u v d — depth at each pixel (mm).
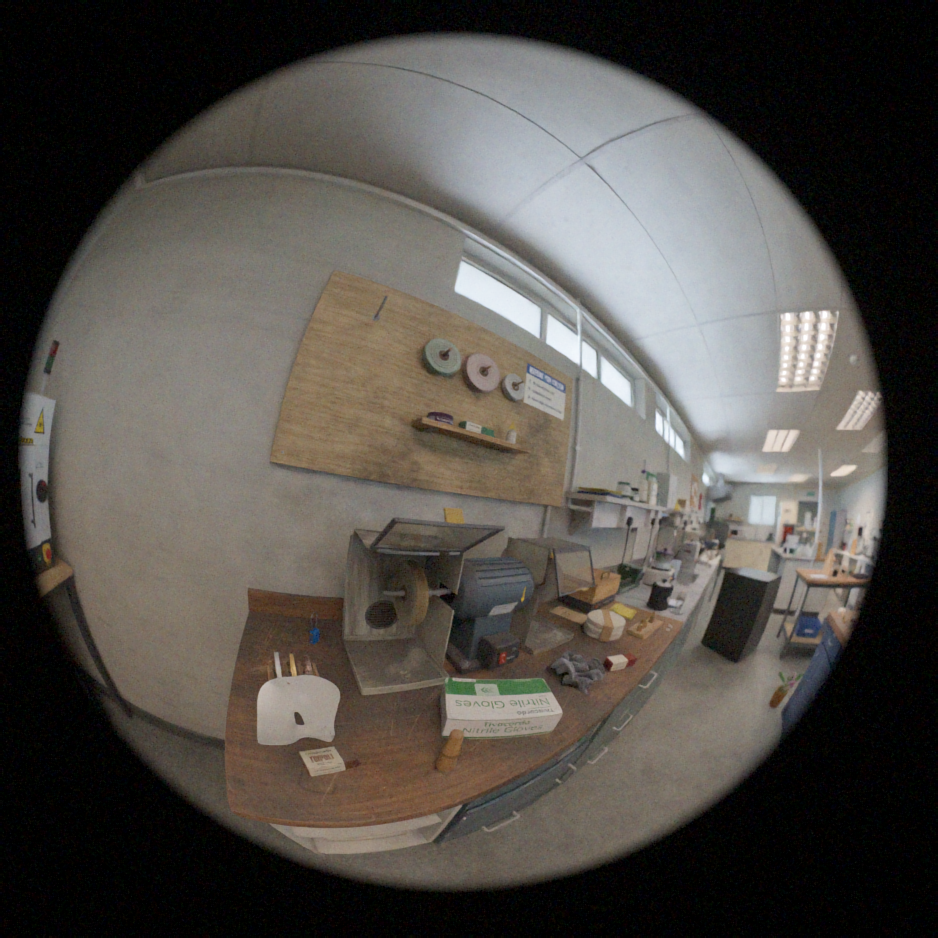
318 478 651
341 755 189
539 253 980
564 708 369
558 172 502
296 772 133
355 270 670
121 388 310
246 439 551
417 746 261
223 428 516
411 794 152
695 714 620
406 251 751
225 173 289
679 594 973
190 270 383
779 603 1290
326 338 628
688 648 1481
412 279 768
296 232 551
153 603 349
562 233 815
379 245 700
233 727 156
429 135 409
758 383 1105
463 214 821
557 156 427
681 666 1240
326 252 615
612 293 1091
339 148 423
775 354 732
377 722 304
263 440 575
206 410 487
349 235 644
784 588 1303
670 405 2043
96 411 248
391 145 449
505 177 587
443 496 835
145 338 341
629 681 423
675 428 2448
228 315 491
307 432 616
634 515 1217
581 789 408
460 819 197
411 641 615
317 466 630
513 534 984
